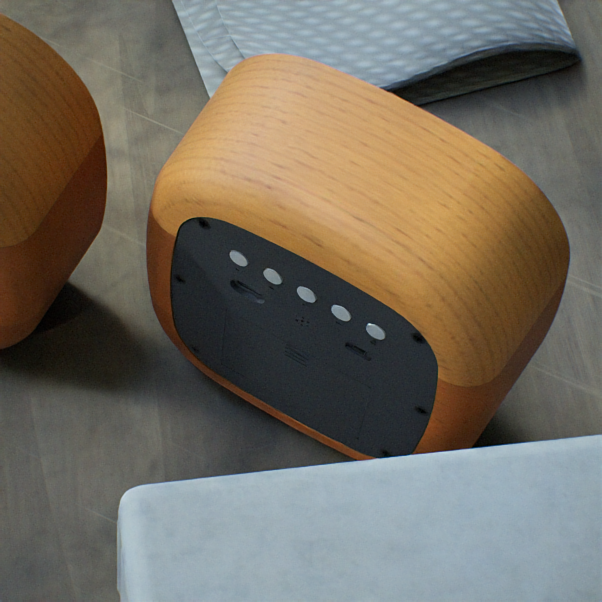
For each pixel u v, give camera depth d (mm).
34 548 596
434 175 527
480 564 429
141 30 715
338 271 522
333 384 575
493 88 713
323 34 708
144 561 423
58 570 592
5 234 545
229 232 539
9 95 538
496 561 430
